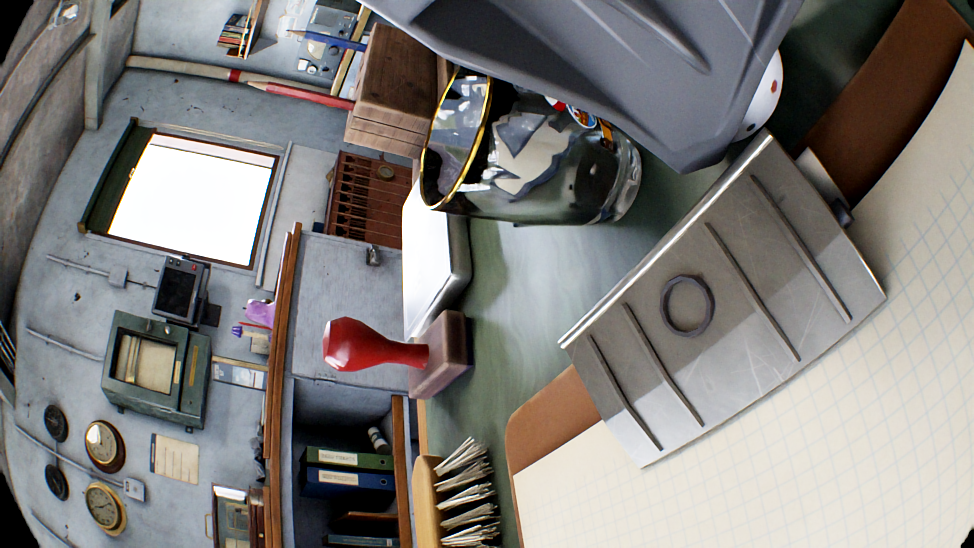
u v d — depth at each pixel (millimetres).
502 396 212
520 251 223
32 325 1203
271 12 2293
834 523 68
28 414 986
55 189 1557
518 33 77
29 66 795
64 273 1439
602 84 90
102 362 1396
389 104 339
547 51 82
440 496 230
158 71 2301
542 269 204
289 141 2480
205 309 1724
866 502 63
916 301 65
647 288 116
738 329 97
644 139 101
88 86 1611
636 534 119
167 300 1559
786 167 85
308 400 1531
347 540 1268
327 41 386
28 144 1092
